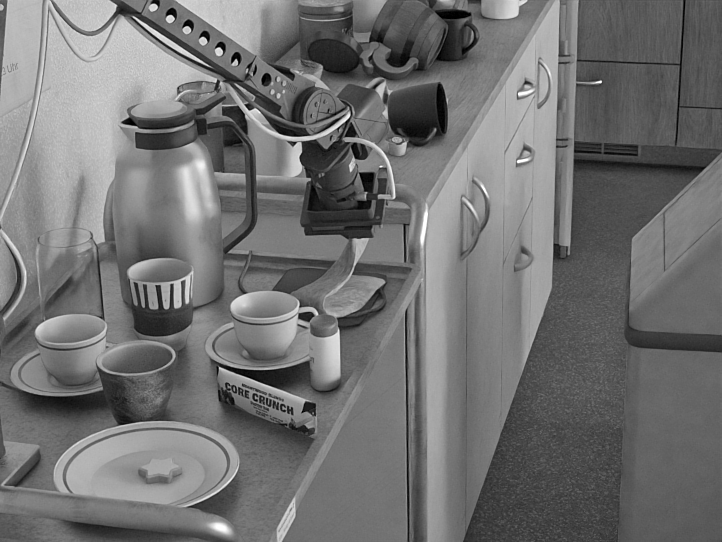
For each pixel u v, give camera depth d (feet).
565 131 14.147
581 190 15.962
